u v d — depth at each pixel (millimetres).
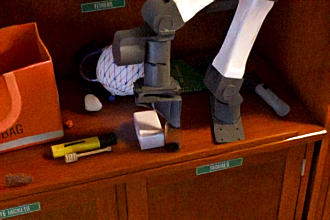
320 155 1436
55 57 1542
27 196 1199
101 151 1305
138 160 1287
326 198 1544
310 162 1439
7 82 1153
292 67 1490
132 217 1357
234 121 1371
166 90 1207
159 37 1141
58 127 1331
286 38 1493
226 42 1280
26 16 1451
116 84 1416
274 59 1588
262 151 1334
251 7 1214
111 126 1392
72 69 1579
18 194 1189
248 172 1399
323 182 1501
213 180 1378
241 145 1305
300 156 1415
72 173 1254
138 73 1420
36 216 1271
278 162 1412
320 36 1322
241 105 1458
